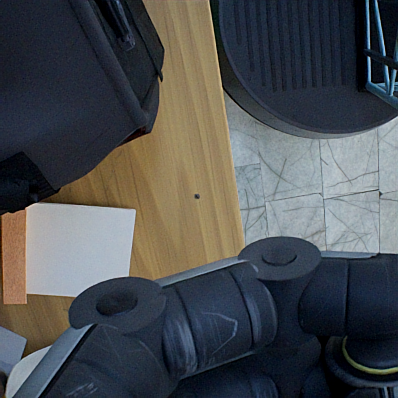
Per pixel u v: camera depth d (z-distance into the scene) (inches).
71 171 10.64
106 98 9.98
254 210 60.96
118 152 24.18
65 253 25.35
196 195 25.23
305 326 4.88
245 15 40.50
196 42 22.30
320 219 61.95
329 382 5.14
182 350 4.48
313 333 4.96
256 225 61.78
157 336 4.41
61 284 26.07
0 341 26.91
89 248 25.46
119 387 3.80
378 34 37.94
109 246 25.60
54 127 10.00
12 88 9.79
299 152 58.28
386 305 4.55
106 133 10.33
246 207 60.74
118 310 4.46
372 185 60.49
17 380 26.44
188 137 24.08
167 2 21.51
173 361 4.50
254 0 40.03
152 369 4.17
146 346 4.27
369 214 62.05
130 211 24.99
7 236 23.43
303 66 42.41
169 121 23.71
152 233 26.01
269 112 44.05
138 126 10.33
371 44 41.01
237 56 41.86
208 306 4.60
